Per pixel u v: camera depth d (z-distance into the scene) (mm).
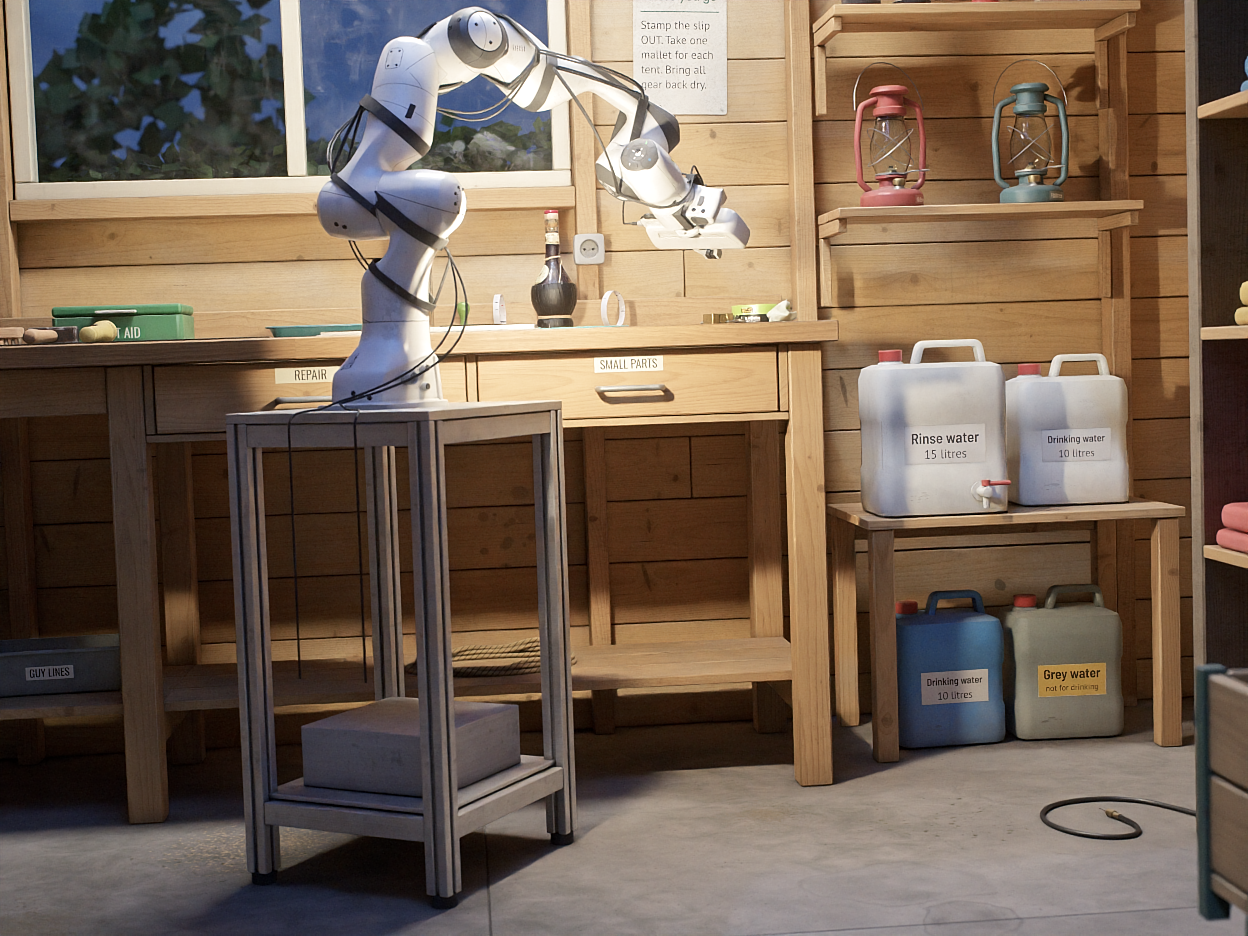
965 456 3571
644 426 3988
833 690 4063
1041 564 4092
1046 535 4088
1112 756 3580
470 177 3889
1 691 3450
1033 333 4058
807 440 3374
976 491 3564
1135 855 2888
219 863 3021
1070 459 3704
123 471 3258
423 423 2676
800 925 2593
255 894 2836
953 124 4013
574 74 3144
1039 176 3794
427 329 2924
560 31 3889
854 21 3769
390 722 2923
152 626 3280
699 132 3961
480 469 3958
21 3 3779
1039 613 3742
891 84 3995
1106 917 2583
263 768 2869
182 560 3761
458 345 3263
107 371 3245
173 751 3782
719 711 4041
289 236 3890
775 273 3995
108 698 3411
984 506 3534
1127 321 4005
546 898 2764
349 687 3442
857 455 4036
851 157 3996
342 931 2636
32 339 3284
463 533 3963
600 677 3459
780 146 3979
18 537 3805
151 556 3280
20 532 3804
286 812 2849
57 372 3247
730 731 3937
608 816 3244
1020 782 3393
